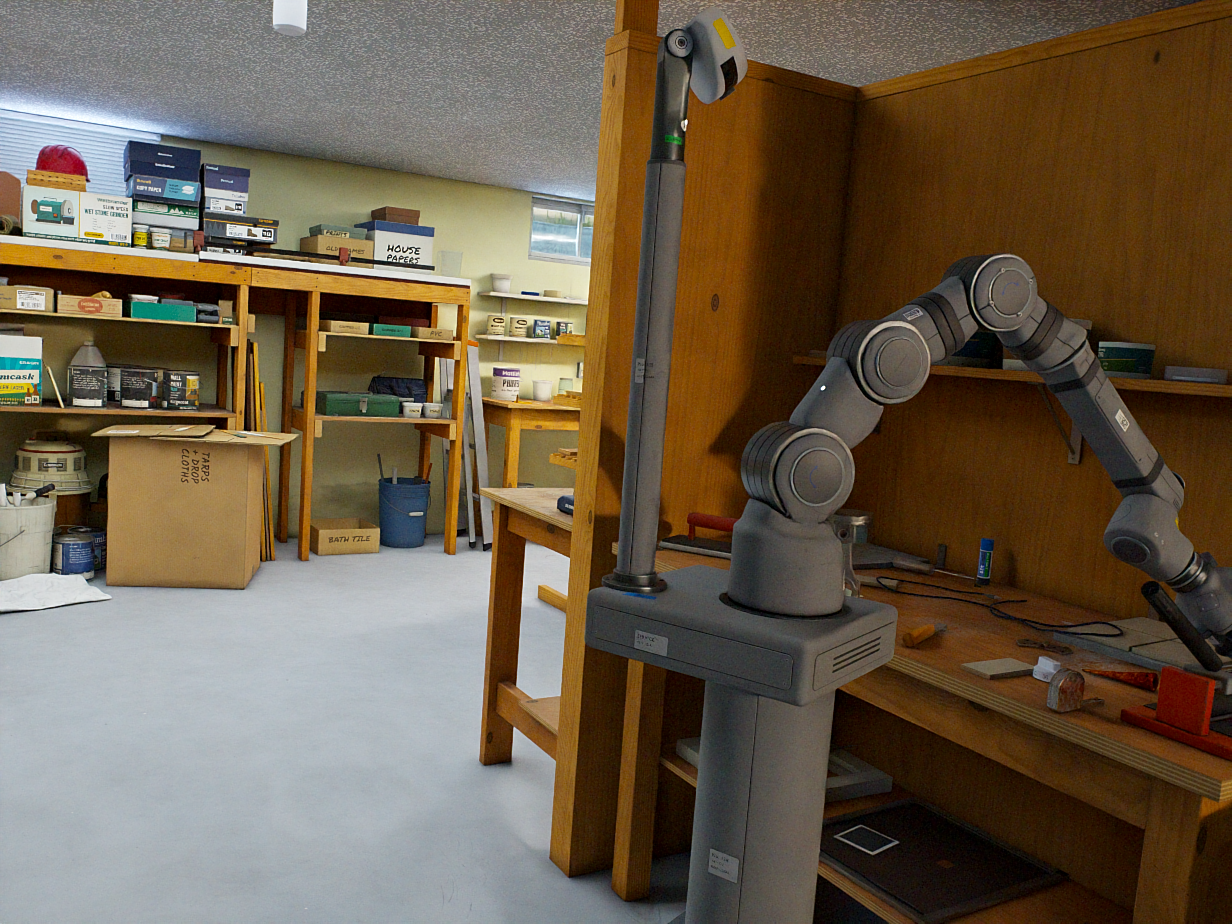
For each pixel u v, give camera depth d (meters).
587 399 2.372
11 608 4.172
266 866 2.386
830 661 1.255
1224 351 1.787
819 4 2.714
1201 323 1.822
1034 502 2.112
